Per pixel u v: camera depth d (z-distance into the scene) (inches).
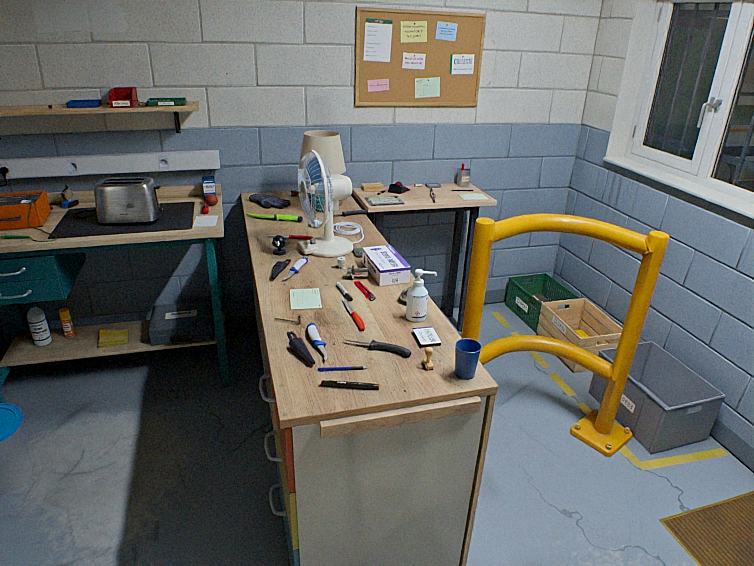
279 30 105.01
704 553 78.85
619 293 125.79
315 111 113.99
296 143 115.89
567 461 96.16
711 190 102.66
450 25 113.41
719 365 99.98
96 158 103.74
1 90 95.85
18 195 98.16
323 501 58.00
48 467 89.51
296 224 100.37
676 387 108.41
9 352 106.97
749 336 93.20
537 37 120.34
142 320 120.75
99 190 93.04
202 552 76.67
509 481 91.49
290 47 106.99
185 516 82.23
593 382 112.66
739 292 94.42
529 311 138.45
